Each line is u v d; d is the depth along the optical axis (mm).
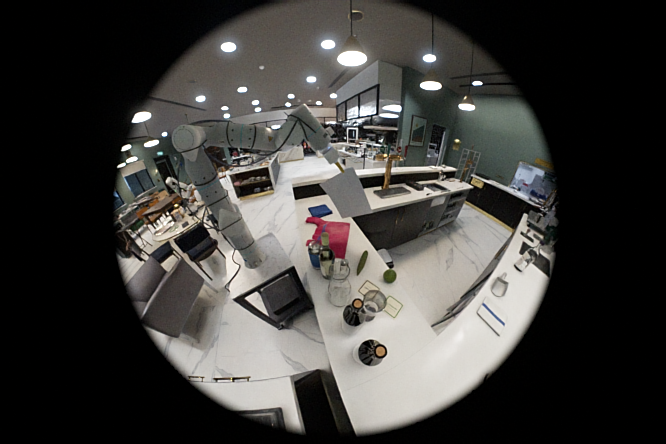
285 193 3752
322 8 658
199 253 1246
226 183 5186
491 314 351
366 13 717
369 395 236
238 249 643
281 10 611
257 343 884
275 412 164
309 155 9849
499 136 1938
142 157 2708
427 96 2339
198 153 325
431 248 1863
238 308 1149
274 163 4430
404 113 2466
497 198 2164
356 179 655
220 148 6913
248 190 3665
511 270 504
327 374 720
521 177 3486
